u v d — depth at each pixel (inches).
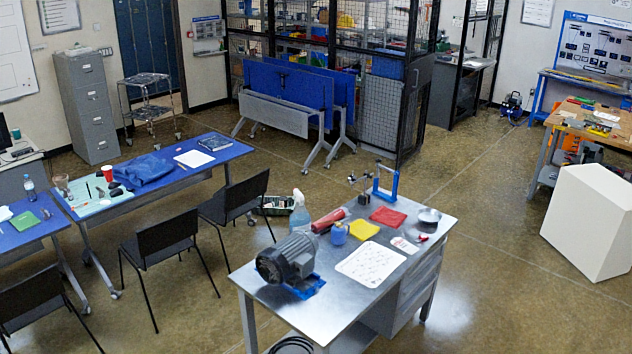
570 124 144.49
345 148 208.32
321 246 82.14
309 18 201.11
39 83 179.33
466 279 122.32
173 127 232.08
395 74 180.81
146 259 101.66
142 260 101.27
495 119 254.24
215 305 111.85
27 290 74.07
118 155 196.62
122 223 145.85
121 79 211.51
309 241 71.78
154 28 263.07
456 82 219.19
